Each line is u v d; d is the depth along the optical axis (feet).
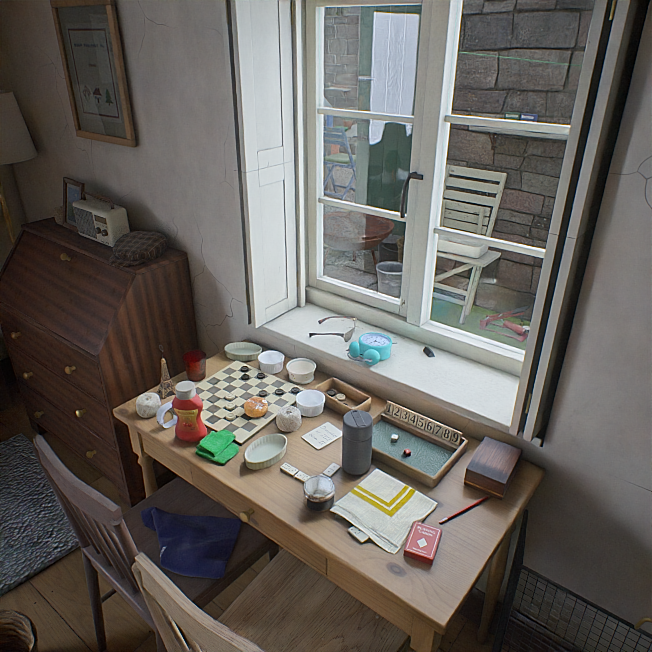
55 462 4.302
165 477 8.211
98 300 6.807
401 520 4.359
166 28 5.879
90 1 6.352
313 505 4.406
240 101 5.389
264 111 5.671
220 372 6.192
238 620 4.628
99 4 6.273
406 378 5.640
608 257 3.947
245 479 4.777
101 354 6.514
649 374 4.069
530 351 4.426
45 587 6.582
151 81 6.357
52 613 6.291
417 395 5.506
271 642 4.461
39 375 8.005
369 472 4.855
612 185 3.762
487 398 5.335
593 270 4.046
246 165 5.670
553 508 5.032
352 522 4.304
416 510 4.451
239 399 5.738
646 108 3.491
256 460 4.964
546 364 4.376
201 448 5.056
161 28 5.930
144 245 6.819
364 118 5.841
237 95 5.384
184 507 5.726
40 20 7.261
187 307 7.351
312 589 4.886
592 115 3.800
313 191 6.601
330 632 4.537
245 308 6.527
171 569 5.003
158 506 5.737
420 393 5.472
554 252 4.019
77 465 8.436
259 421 5.414
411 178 5.592
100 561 5.140
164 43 5.985
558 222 3.923
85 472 8.303
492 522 4.363
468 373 5.725
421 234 5.791
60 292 7.235
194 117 6.109
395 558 4.062
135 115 6.769
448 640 6.020
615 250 3.903
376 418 5.379
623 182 3.717
